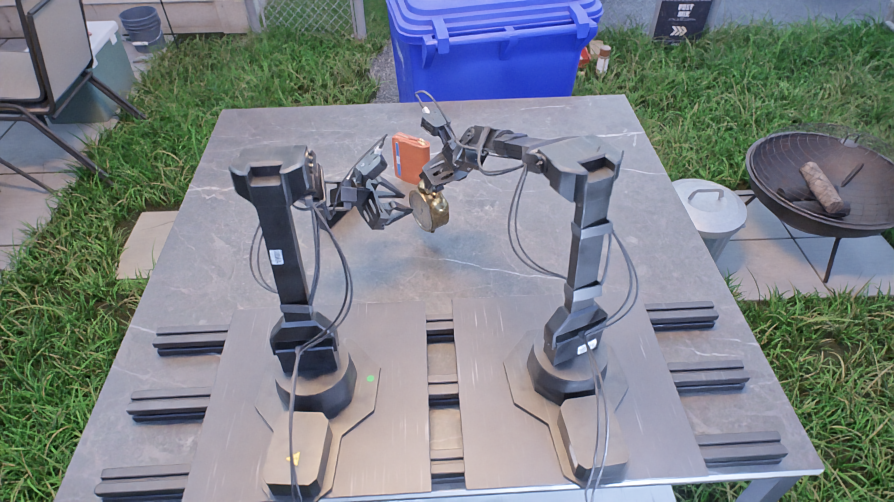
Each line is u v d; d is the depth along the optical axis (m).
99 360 2.113
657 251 1.290
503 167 1.520
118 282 2.268
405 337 1.071
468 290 1.213
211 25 4.078
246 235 1.342
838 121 3.001
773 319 2.155
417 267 1.262
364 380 0.995
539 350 0.949
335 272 1.254
